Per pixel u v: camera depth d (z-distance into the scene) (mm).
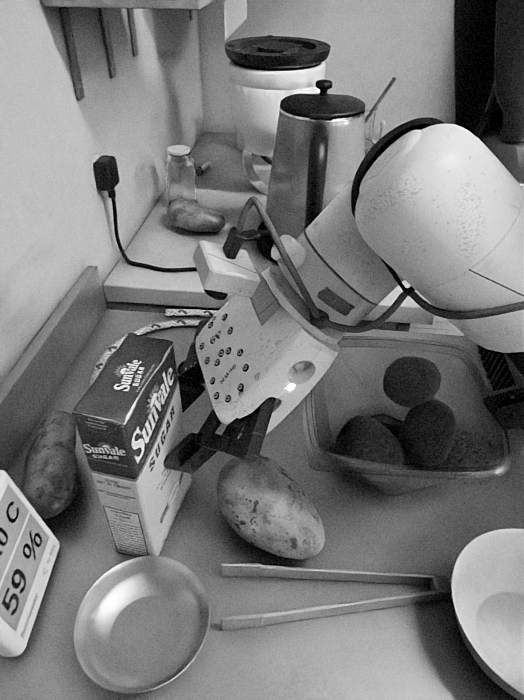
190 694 379
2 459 518
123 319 734
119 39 766
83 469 533
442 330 1646
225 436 395
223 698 377
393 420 589
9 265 535
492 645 403
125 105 809
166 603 426
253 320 391
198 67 1240
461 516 494
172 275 788
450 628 416
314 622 418
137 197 895
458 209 247
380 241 270
